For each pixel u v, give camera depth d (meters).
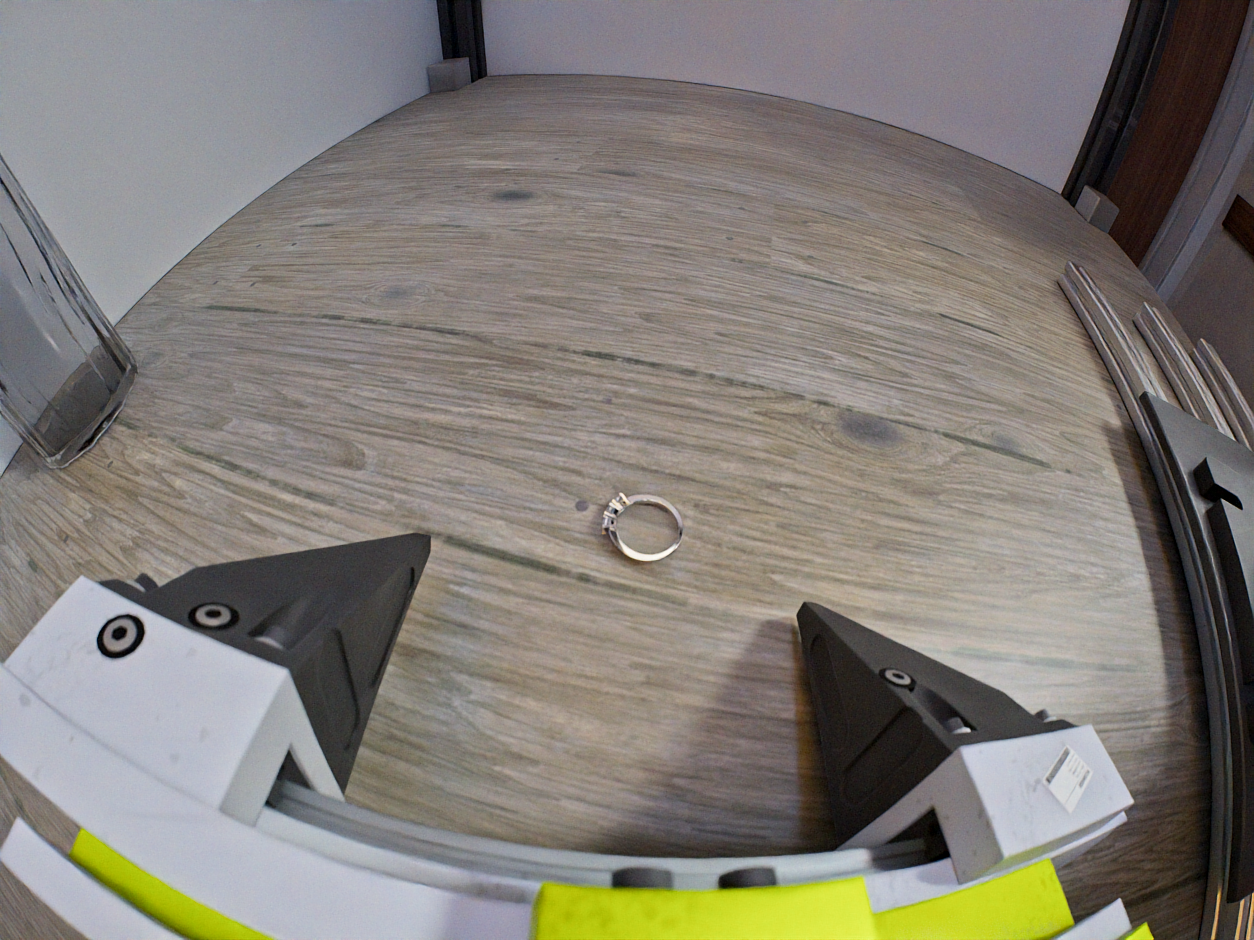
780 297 0.213
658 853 0.095
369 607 0.078
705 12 0.403
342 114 0.363
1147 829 0.075
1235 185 0.521
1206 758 0.082
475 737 0.110
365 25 0.330
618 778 0.106
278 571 0.075
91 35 0.105
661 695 0.118
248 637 0.054
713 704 0.117
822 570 0.138
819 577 0.137
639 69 0.477
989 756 0.057
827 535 0.145
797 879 0.053
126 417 0.170
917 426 0.171
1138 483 0.158
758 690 0.119
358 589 0.079
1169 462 0.138
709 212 0.260
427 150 0.333
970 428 0.172
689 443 0.164
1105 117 0.296
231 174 0.275
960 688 0.082
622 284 0.215
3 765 0.068
